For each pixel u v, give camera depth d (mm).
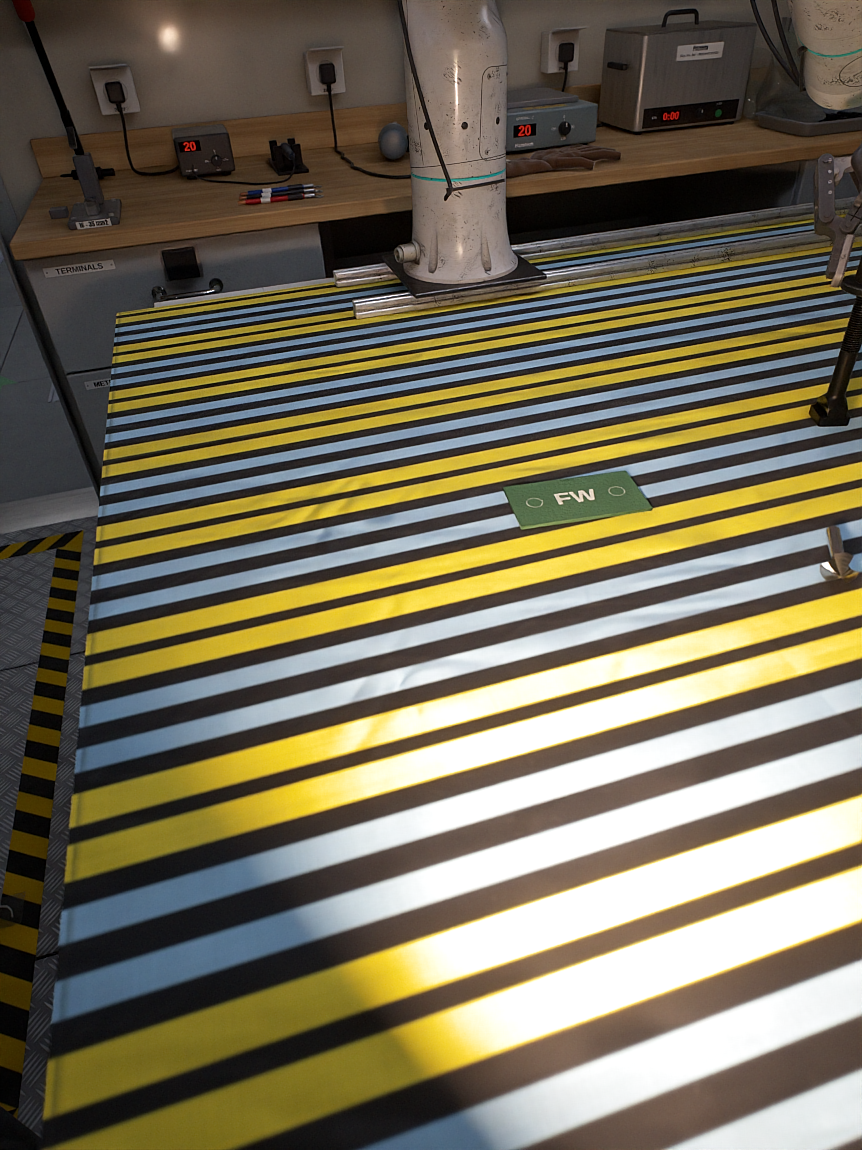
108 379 1530
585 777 416
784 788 404
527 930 352
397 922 358
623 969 336
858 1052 307
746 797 401
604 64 1870
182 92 1754
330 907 365
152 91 1736
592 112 1700
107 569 585
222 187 1594
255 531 615
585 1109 296
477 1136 291
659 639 496
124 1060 317
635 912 356
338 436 734
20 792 1497
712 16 1988
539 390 791
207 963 347
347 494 652
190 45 1706
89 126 1741
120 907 370
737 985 329
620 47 1789
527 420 741
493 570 561
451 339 910
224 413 785
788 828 386
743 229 1206
